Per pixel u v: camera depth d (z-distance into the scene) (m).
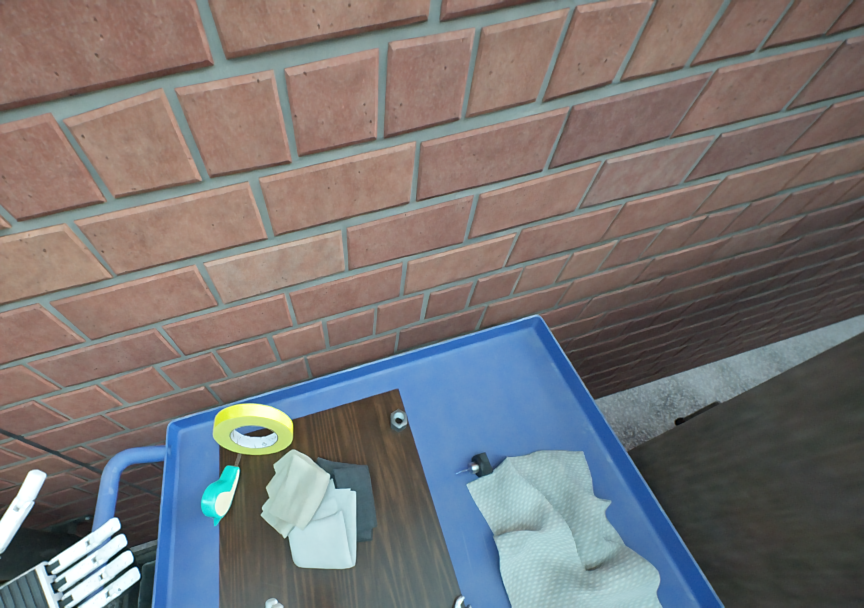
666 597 0.397
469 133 0.358
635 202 0.514
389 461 0.498
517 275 0.579
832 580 0.326
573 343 0.879
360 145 0.340
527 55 0.313
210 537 0.464
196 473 0.510
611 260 0.621
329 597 0.419
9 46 0.224
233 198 0.342
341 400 0.554
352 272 0.473
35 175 0.283
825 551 0.326
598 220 0.523
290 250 0.411
